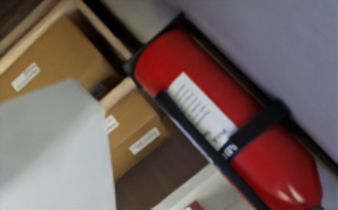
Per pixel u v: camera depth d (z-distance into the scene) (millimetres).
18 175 129
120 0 1270
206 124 737
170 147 1725
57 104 148
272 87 682
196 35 819
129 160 1603
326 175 784
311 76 528
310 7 415
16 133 139
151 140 1572
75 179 151
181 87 758
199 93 743
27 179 130
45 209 143
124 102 1493
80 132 143
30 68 1633
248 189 692
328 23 409
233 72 789
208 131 737
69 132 141
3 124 141
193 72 753
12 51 1637
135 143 1526
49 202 143
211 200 1450
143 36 1394
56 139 138
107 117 1504
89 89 1631
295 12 447
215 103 731
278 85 652
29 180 130
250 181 704
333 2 378
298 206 686
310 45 472
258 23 547
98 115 148
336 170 697
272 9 486
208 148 724
